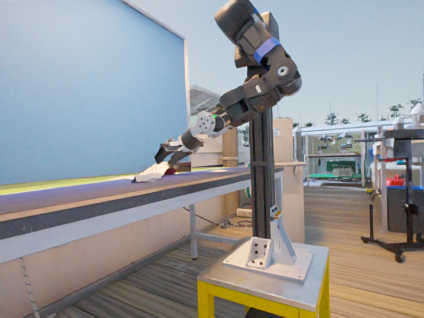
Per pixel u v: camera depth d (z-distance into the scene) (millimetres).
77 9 1151
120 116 1345
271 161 734
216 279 647
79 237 421
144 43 1503
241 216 3075
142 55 1488
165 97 1655
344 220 2776
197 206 2933
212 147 3259
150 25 1549
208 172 1179
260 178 730
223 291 637
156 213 578
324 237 2242
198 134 630
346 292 1350
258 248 736
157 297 1368
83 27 1174
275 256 716
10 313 1342
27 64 975
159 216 2366
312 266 702
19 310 1378
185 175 1032
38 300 1461
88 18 1197
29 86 980
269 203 719
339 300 1278
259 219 737
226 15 572
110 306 1299
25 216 347
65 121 1096
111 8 1308
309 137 6320
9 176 919
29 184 862
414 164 2324
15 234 336
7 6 923
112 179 943
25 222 347
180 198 654
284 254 702
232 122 570
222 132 610
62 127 1084
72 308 1294
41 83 1016
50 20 1050
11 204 450
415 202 2219
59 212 385
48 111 1037
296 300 542
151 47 1553
